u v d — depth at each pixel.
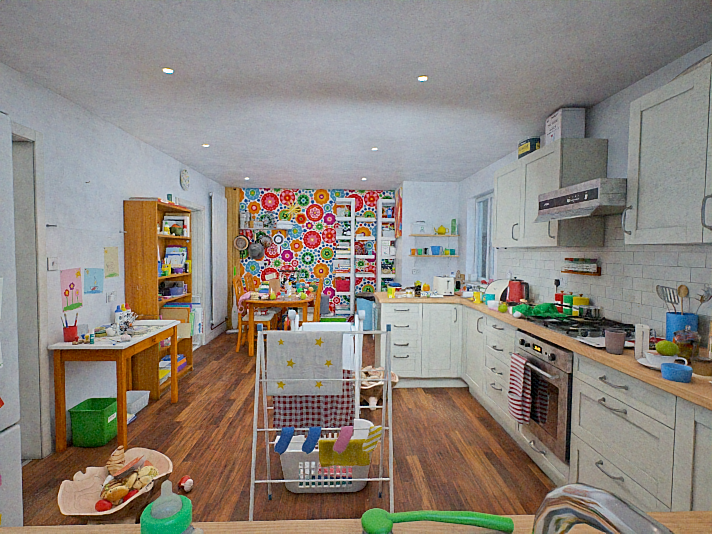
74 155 2.728
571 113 2.682
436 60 2.065
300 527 0.624
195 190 5.035
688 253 1.945
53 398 2.543
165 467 2.006
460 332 3.712
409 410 3.232
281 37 1.856
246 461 2.430
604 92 2.457
